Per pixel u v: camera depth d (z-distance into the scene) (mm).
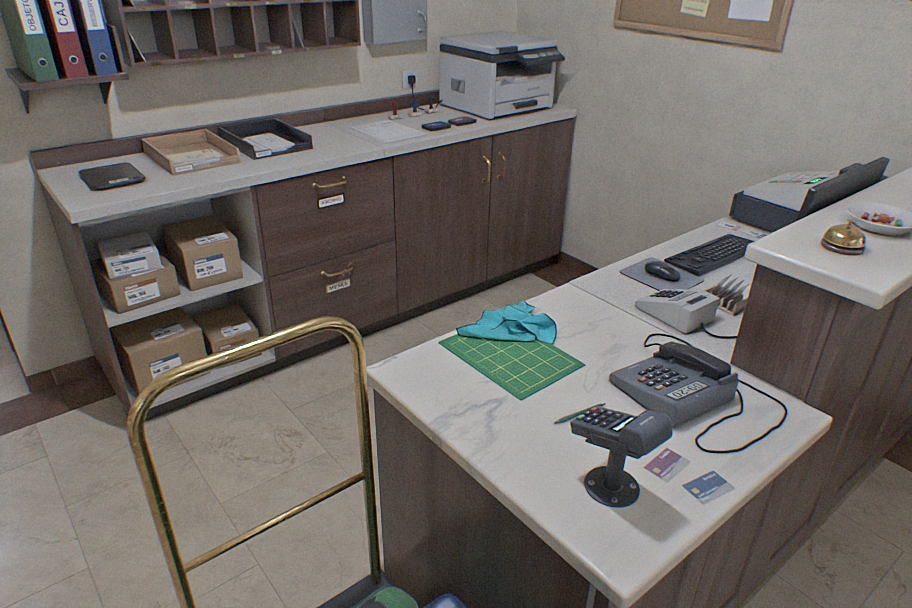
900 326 1658
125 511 2129
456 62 3082
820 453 1662
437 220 2987
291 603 1851
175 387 2528
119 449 2379
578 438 1352
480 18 3323
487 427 1377
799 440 1359
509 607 1385
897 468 2366
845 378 1519
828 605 1877
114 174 2243
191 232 2483
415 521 1637
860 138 2352
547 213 3466
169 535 1225
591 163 3363
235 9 2504
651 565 1084
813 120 2458
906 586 1936
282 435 2460
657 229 3165
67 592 1869
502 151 3074
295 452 2382
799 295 1407
